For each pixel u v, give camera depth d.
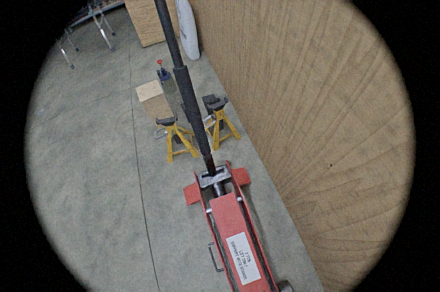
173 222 0.883
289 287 0.641
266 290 0.626
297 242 0.797
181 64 0.516
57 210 0.935
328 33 0.311
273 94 0.624
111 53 1.760
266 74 0.622
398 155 0.251
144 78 1.476
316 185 0.540
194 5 1.298
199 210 0.905
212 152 1.071
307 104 0.460
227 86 1.196
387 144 0.269
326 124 0.414
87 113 1.322
